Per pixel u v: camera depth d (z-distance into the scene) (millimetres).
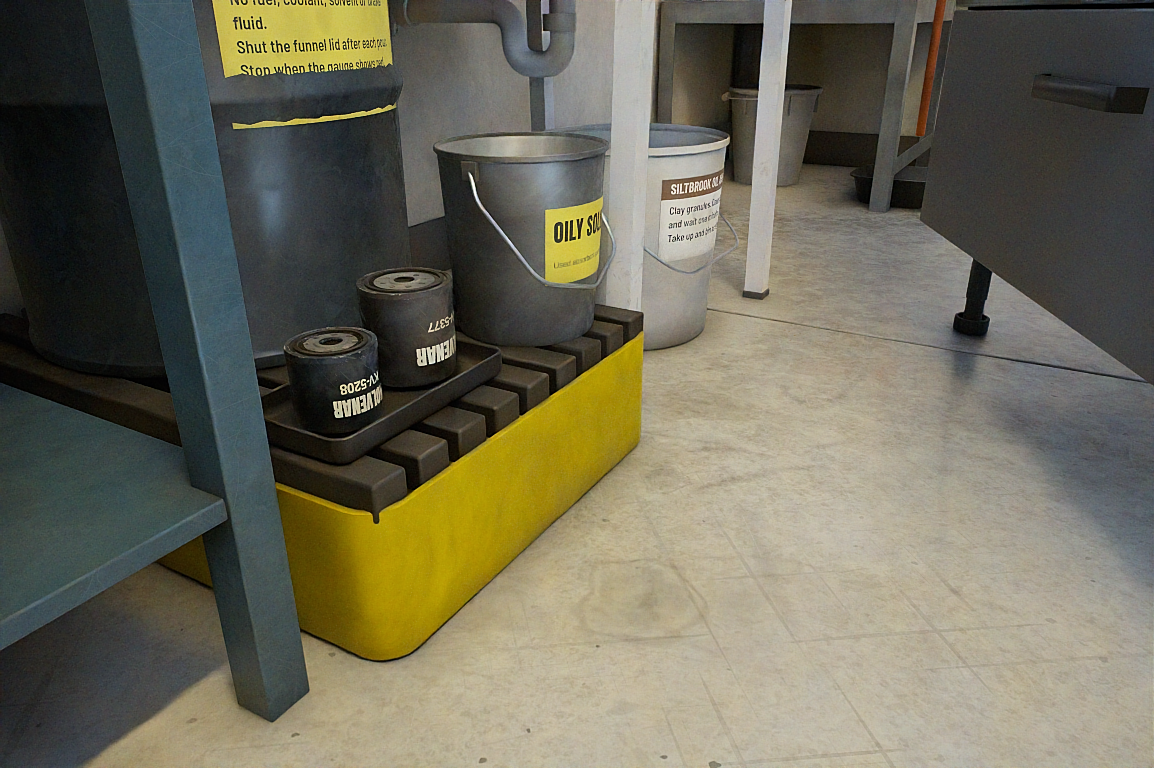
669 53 2116
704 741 551
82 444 561
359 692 592
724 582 704
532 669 612
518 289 761
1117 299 740
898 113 1900
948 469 875
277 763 537
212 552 525
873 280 1490
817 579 707
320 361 581
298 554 613
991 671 608
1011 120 951
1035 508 806
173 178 423
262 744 551
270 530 528
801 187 2282
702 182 1108
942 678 602
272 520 528
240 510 504
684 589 695
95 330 714
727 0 2047
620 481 856
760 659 620
